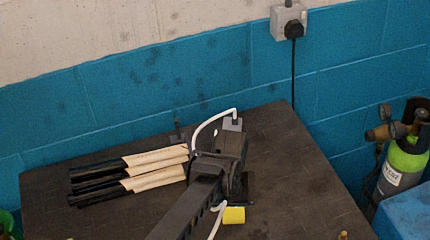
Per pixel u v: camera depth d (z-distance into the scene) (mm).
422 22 1402
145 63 1165
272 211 1100
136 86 1204
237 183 781
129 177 1196
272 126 1300
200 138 1282
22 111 1126
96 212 1120
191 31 1147
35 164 1260
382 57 1449
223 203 720
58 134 1219
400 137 1230
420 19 1390
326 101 1500
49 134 1208
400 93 1617
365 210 2071
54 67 1076
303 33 1180
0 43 977
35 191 1173
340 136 1660
